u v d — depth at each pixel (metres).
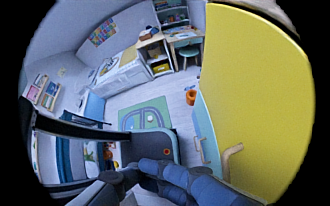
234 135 0.100
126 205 0.344
